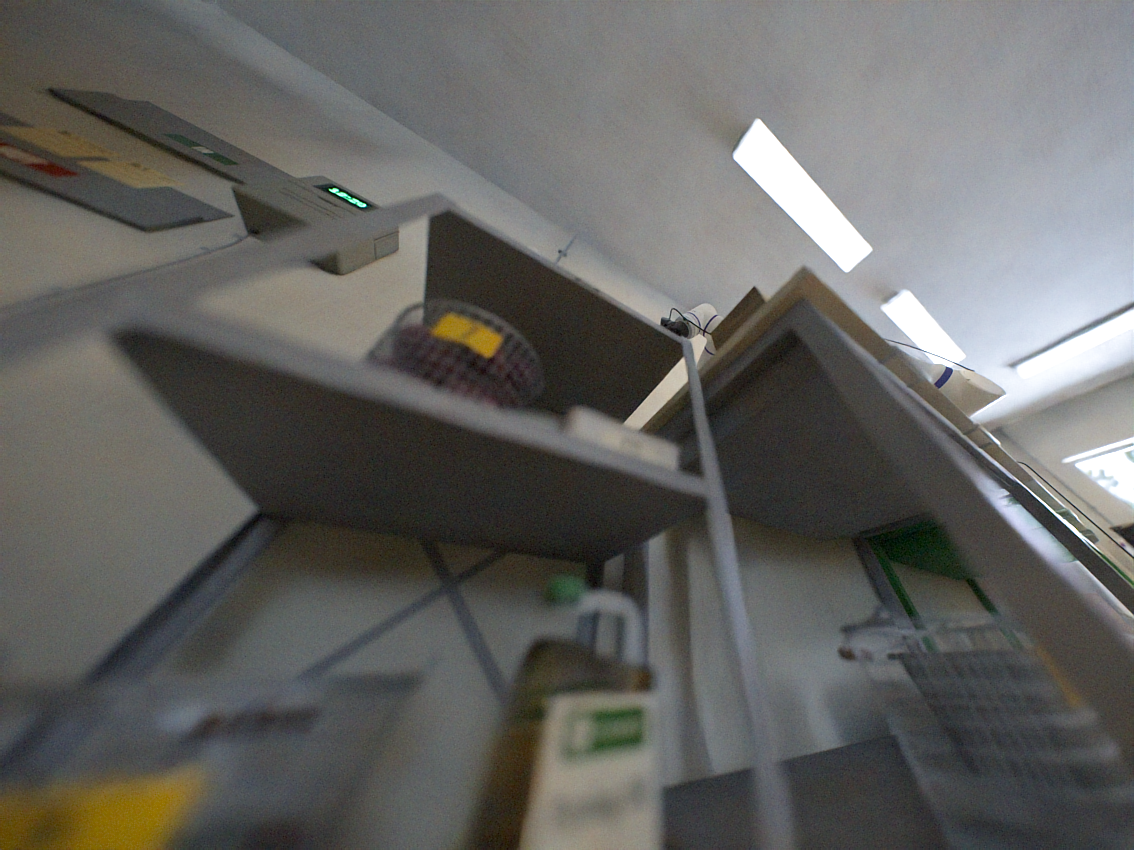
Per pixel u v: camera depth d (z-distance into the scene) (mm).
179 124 797
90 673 302
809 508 940
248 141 901
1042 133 1611
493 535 521
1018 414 3457
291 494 391
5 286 451
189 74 936
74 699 134
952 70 1436
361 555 486
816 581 1122
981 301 2363
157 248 593
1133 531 2434
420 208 450
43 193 546
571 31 1337
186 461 444
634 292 1955
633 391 839
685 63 1411
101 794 126
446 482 370
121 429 428
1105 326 2457
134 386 461
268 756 342
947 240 2017
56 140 607
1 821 115
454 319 411
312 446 307
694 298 2320
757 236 1987
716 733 615
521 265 572
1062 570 200
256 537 433
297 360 233
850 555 1391
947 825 330
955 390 1033
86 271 513
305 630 410
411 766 390
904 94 1495
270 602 408
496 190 1725
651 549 803
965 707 555
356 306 760
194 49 1022
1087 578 1701
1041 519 1000
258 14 1294
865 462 726
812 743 717
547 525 487
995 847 288
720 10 1298
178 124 795
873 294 2309
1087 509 2891
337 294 751
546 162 1684
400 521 467
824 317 499
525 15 1303
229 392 246
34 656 307
